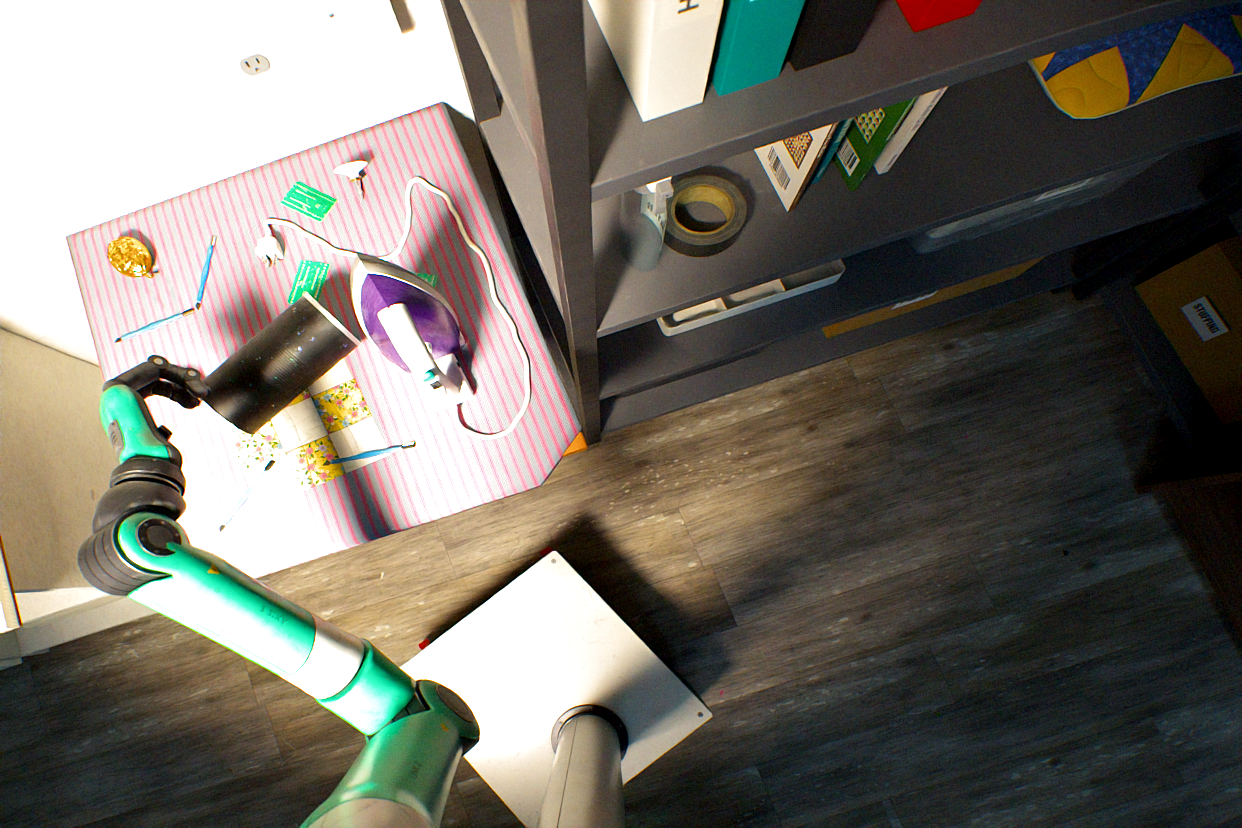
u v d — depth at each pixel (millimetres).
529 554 1787
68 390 1331
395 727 660
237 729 1785
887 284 1325
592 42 616
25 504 1112
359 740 1752
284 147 1011
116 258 986
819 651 1684
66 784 1804
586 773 1003
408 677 755
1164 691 1596
